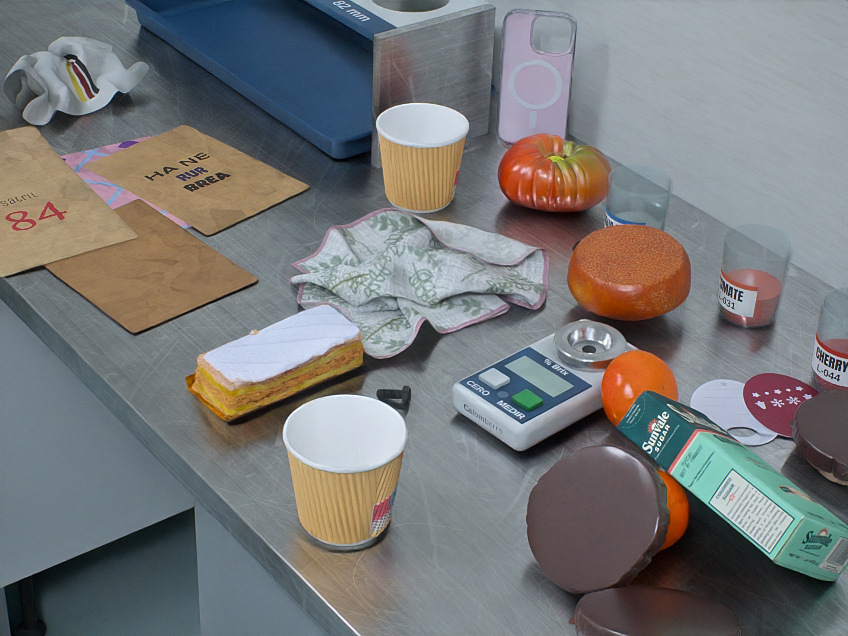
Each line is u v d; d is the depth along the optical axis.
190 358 1.407
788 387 1.399
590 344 1.389
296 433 1.217
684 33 1.596
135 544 2.572
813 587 1.195
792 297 1.521
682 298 1.456
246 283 1.505
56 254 1.532
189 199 1.628
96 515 2.311
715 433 1.233
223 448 1.306
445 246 1.573
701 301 1.510
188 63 1.895
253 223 1.599
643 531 1.147
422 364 1.412
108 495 2.307
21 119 1.765
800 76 1.494
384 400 1.367
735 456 1.190
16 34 1.945
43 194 1.625
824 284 1.542
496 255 1.558
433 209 1.624
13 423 2.147
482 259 1.525
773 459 1.319
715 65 1.576
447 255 1.491
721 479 1.181
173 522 2.618
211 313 1.466
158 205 1.616
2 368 2.095
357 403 1.233
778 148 1.544
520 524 1.242
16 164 1.677
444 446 1.318
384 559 1.204
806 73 1.487
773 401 1.381
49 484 2.232
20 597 2.363
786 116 1.523
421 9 1.933
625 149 1.719
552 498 1.194
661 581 1.195
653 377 1.308
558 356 1.368
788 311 1.501
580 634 1.092
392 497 1.212
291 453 1.175
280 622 1.341
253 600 1.372
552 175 1.597
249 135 1.752
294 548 1.211
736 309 1.466
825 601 1.183
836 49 1.451
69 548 2.308
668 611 1.110
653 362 1.317
